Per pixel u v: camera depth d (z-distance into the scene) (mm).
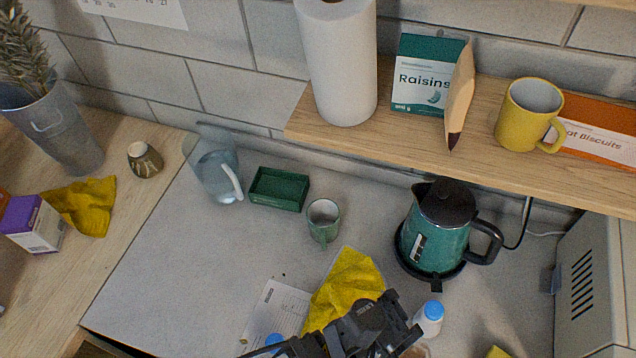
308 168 1192
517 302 941
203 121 1237
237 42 938
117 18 1007
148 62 1102
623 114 617
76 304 986
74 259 1056
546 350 879
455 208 839
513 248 971
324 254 1034
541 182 635
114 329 947
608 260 730
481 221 838
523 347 885
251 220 1101
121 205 1147
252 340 920
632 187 622
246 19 877
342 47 559
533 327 908
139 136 1295
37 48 904
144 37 1029
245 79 1028
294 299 970
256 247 1054
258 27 883
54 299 996
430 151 680
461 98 575
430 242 877
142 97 1245
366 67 613
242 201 1137
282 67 953
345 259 1021
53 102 1009
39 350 927
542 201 1015
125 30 1032
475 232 1050
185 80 1110
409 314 938
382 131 710
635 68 681
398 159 682
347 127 719
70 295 1000
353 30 539
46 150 1105
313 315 920
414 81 673
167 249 1061
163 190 1170
